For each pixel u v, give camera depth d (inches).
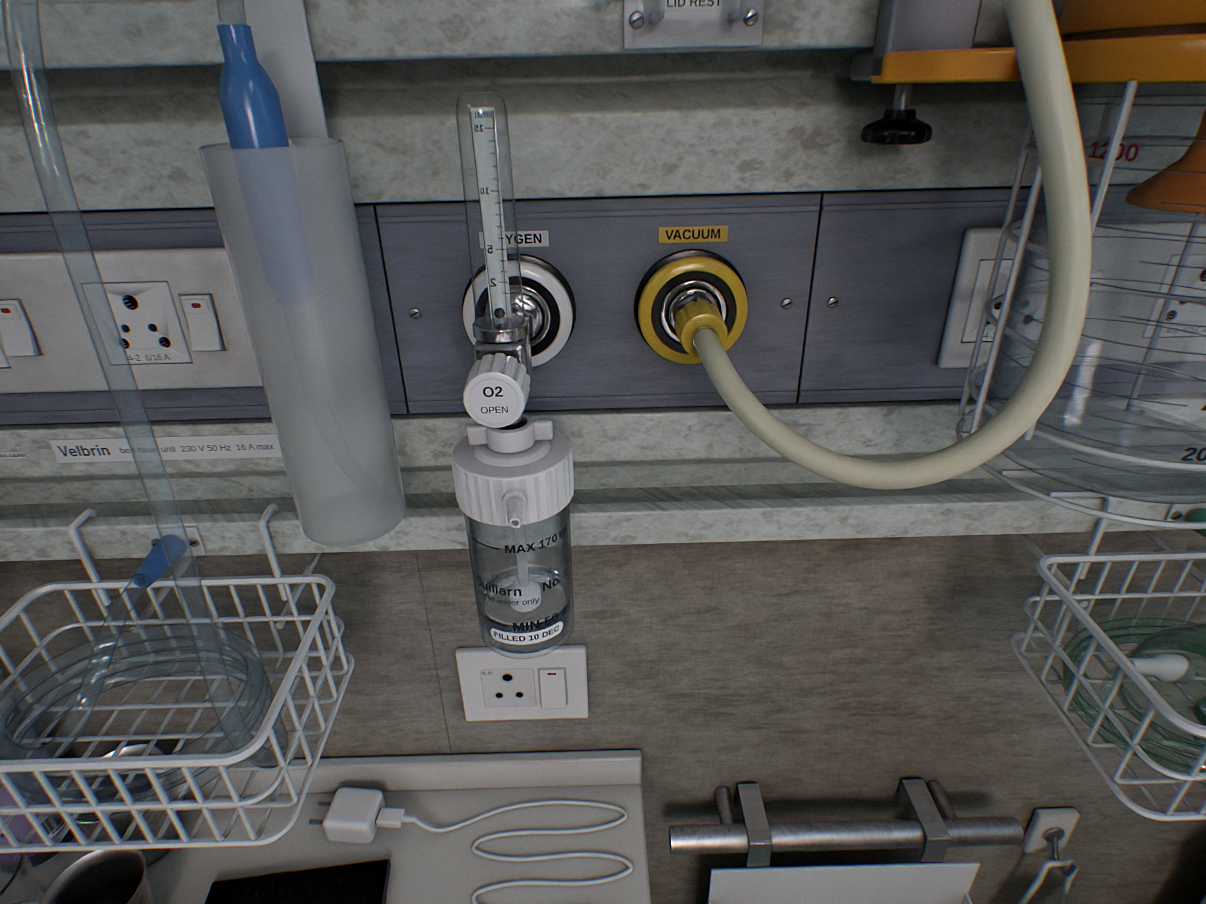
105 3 12.34
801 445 11.92
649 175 15.07
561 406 17.82
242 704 17.83
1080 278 9.48
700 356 13.74
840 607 24.10
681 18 12.44
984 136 14.78
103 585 17.99
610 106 14.55
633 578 23.40
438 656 24.93
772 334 16.99
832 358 17.30
